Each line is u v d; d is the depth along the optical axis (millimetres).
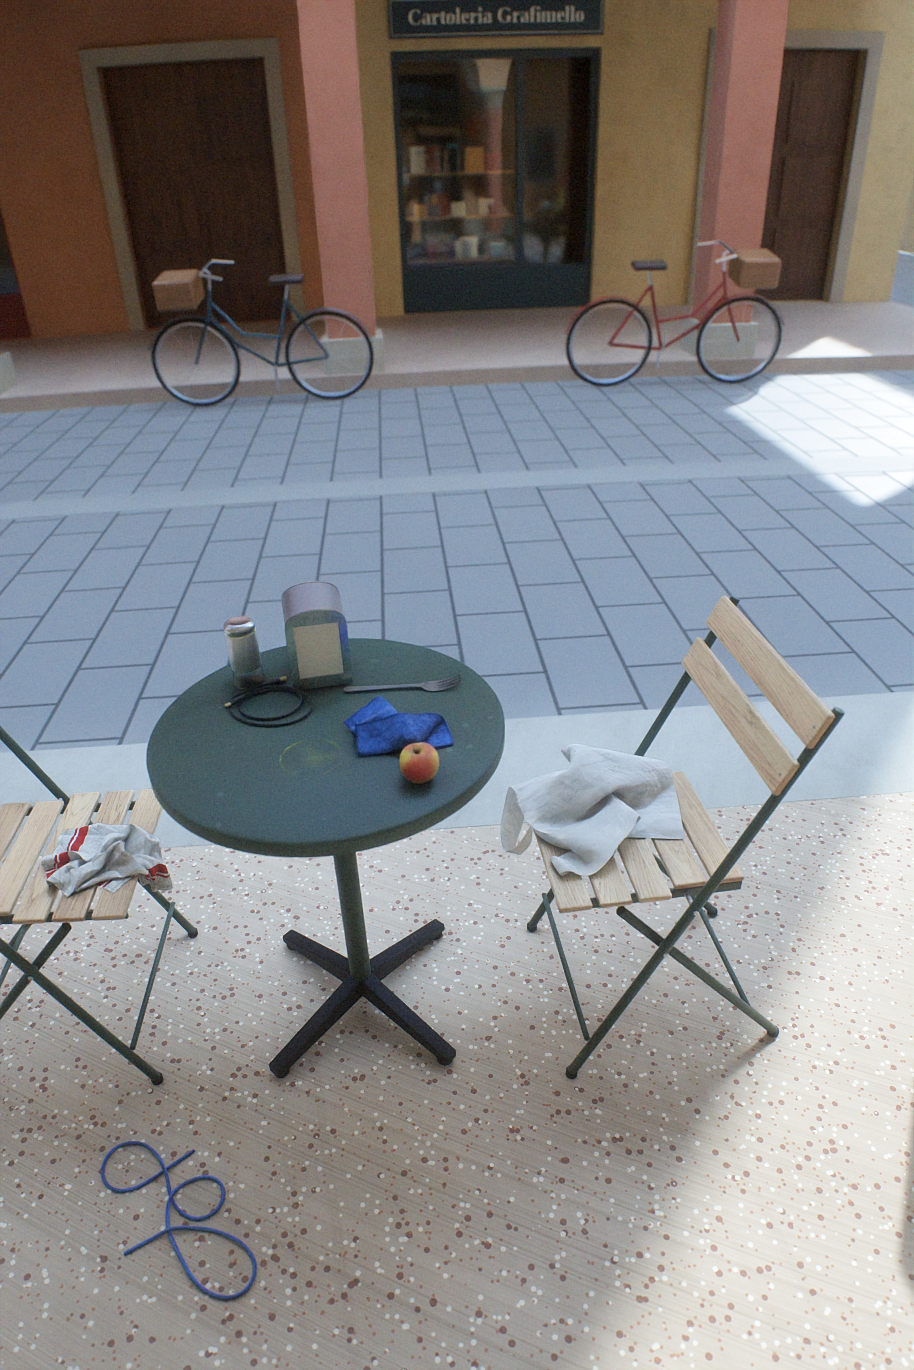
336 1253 1386
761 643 1436
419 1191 1471
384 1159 1523
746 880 2084
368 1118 1592
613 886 1467
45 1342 1272
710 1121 1561
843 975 1829
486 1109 1601
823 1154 1495
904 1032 1700
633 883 1474
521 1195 1460
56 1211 1449
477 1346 1262
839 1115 1557
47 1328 1289
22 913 1451
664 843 1554
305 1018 1788
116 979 1886
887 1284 1305
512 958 1908
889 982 1807
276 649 1661
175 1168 1515
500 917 2013
